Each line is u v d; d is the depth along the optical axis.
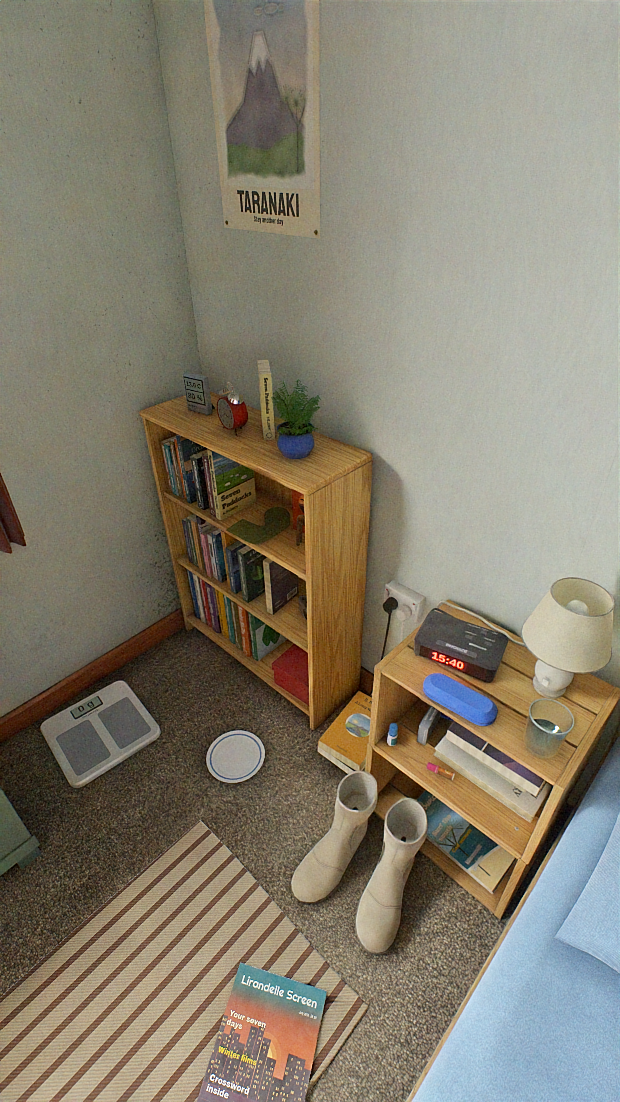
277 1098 1.110
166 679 1.999
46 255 1.336
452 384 1.189
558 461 1.102
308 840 1.532
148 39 1.311
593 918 0.842
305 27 1.064
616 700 1.171
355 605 1.676
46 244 1.326
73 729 1.797
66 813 1.602
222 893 1.420
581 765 1.137
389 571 1.600
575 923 0.855
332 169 1.159
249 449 1.435
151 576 1.999
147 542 1.922
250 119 1.242
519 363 1.069
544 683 1.148
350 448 1.433
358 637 1.782
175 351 1.701
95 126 1.303
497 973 0.850
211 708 1.894
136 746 1.744
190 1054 1.170
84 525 1.712
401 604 1.568
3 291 1.300
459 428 1.226
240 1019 1.211
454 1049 0.780
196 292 1.641
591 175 0.860
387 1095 1.121
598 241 0.892
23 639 1.715
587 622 1.009
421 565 1.499
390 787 1.643
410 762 1.378
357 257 1.212
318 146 1.156
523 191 0.934
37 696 1.832
